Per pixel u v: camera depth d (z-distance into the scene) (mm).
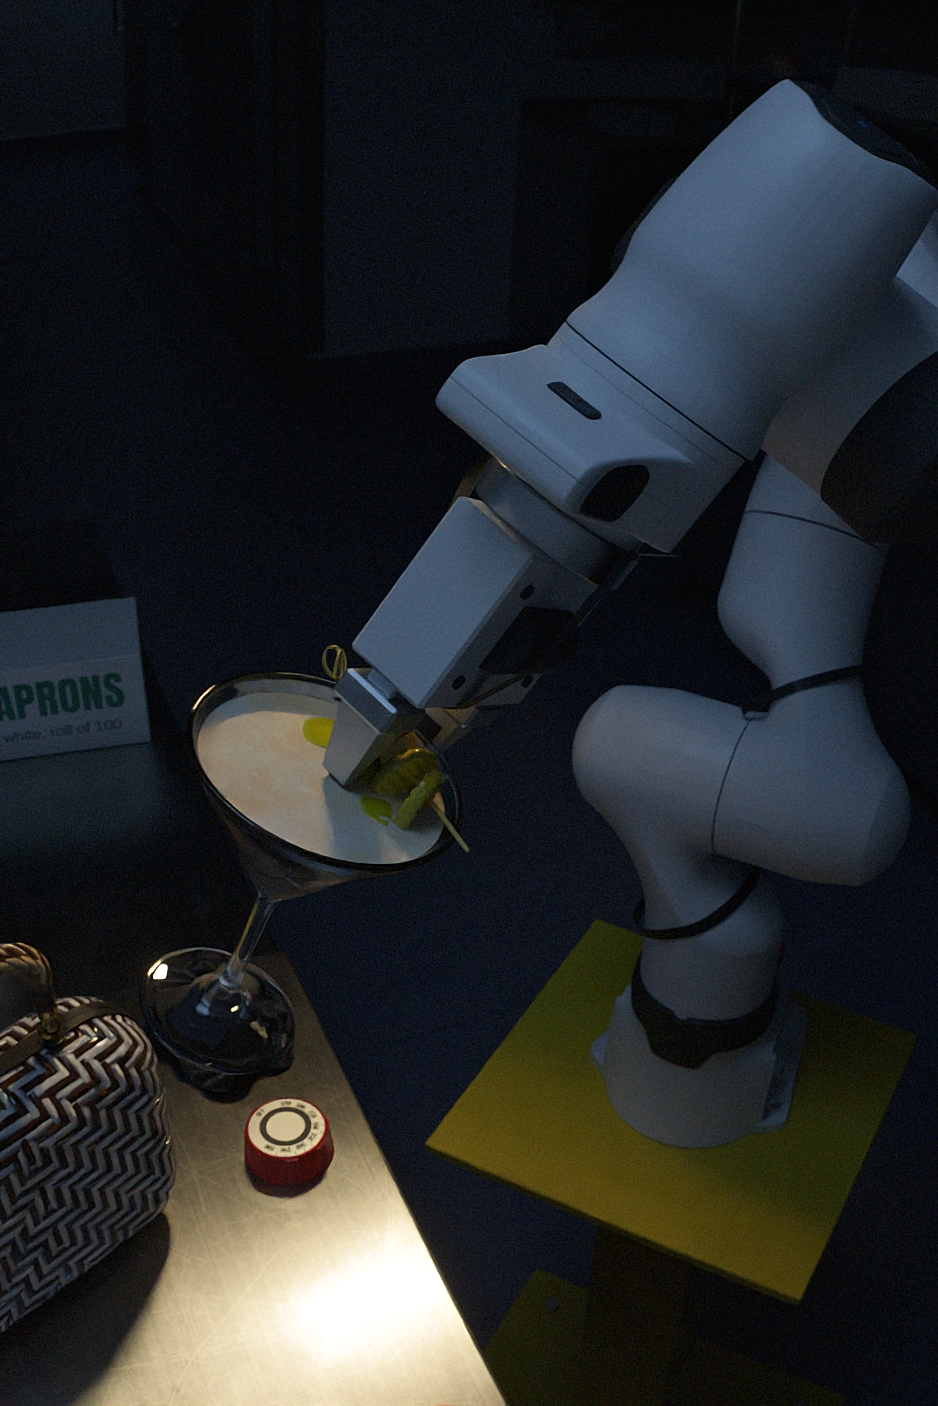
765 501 1006
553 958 2475
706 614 3480
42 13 7184
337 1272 881
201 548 3600
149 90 5991
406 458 4124
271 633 3276
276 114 4217
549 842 2728
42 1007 747
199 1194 919
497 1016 2355
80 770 1323
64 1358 811
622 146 3859
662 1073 1187
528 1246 1998
